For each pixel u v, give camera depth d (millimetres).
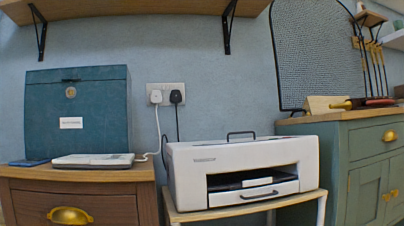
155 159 934
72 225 470
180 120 967
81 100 657
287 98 960
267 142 610
